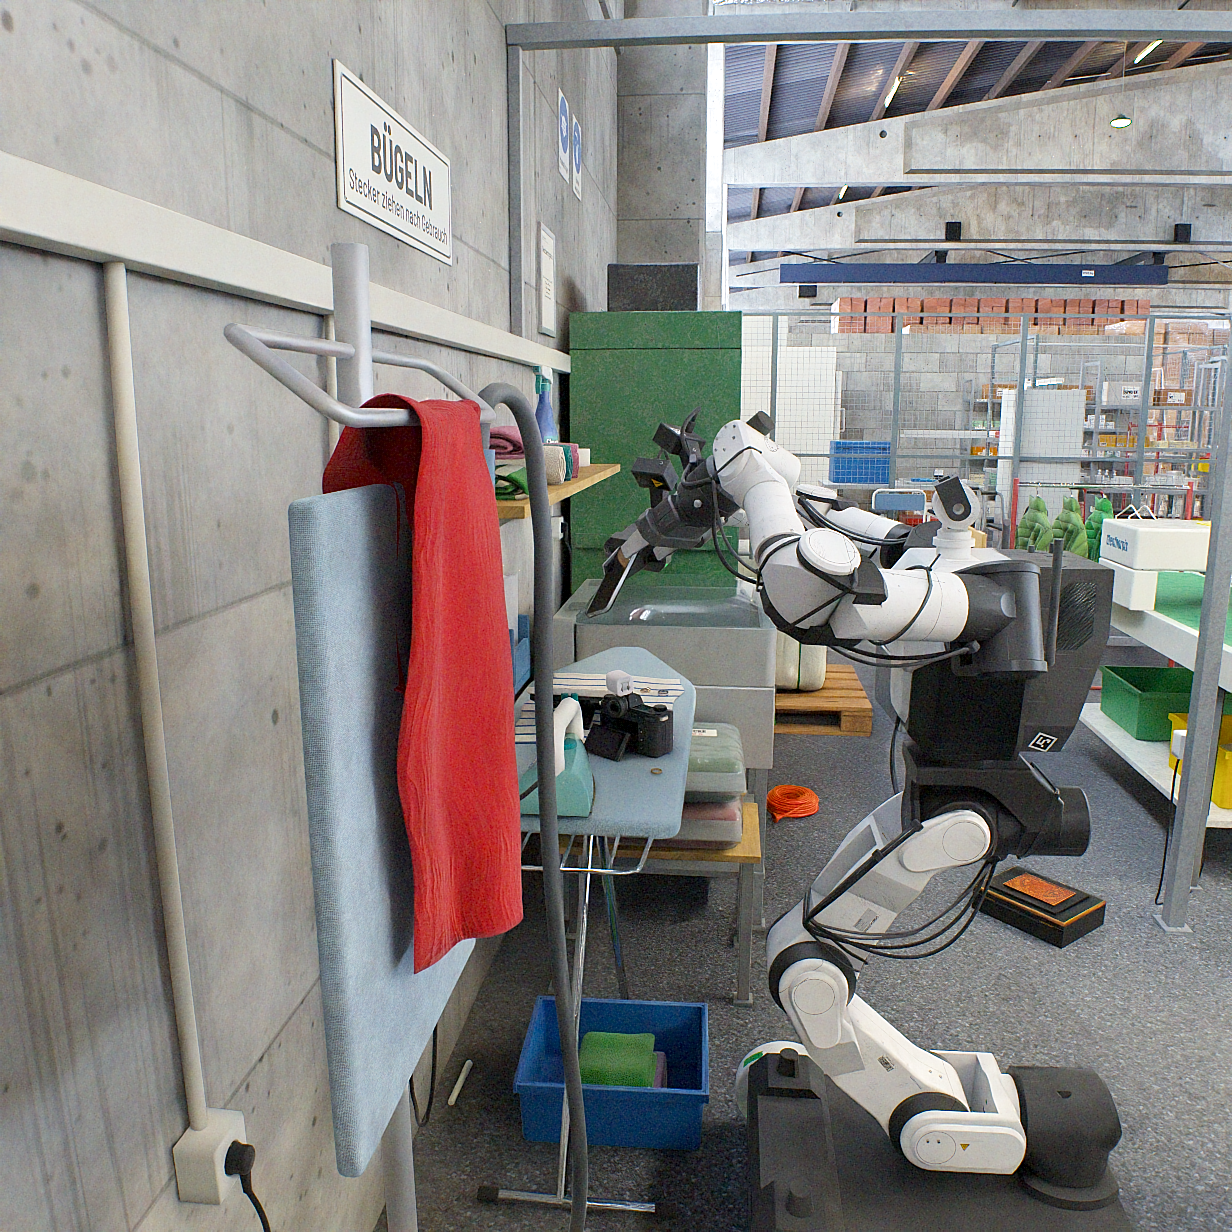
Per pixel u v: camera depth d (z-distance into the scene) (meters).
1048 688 1.421
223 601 1.184
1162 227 28.298
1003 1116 1.575
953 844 1.491
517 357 2.581
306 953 1.442
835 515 1.840
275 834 1.336
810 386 11.511
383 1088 0.741
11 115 0.793
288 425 1.348
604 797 1.539
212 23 1.103
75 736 0.909
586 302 4.067
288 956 1.380
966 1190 1.628
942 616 1.208
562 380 3.538
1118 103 20.129
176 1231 1.082
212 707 1.163
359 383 0.744
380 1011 0.733
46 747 0.869
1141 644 5.792
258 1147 1.287
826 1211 1.541
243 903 1.246
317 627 0.618
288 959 1.380
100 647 0.945
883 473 8.694
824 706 4.543
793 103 19.328
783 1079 1.862
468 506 0.748
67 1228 0.890
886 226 29.198
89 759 0.931
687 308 3.463
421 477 0.673
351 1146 0.692
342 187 1.486
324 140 1.430
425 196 1.891
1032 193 28.542
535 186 2.979
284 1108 1.368
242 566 1.229
